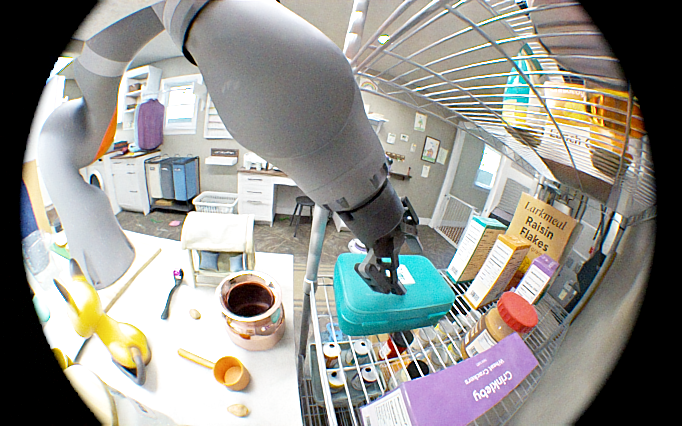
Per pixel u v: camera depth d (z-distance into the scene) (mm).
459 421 59
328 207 200
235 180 2514
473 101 2100
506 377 83
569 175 239
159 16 64
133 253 306
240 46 74
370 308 240
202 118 2019
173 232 1728
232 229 360
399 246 249
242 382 175
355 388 423
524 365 87
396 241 230
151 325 201
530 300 209
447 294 276
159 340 185
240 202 2176
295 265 1817
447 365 498
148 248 363
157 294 271
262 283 309
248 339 232
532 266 224
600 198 176
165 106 1798
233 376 192
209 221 344
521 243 285
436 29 898
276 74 86
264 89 89
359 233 216
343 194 173
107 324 97
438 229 3285
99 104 109
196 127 2030
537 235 320
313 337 1117
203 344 228
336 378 383
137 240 366
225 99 92
